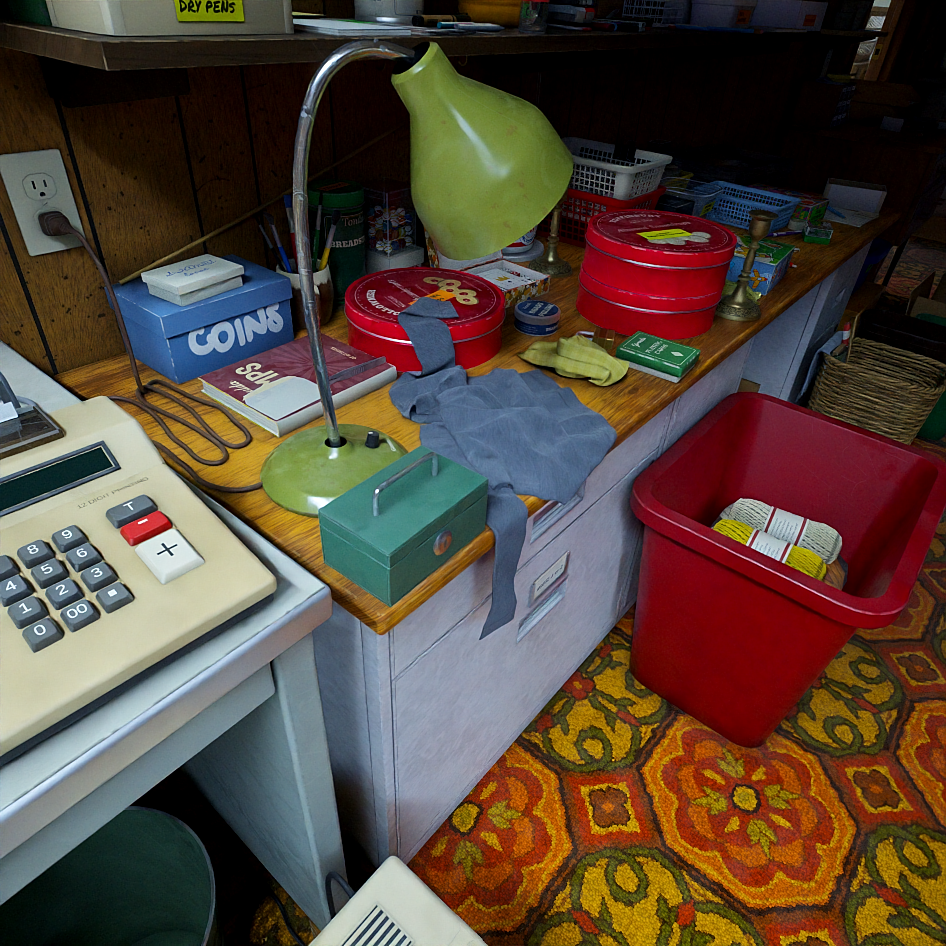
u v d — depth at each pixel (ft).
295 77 3.233
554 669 3.962
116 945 2.940
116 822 2.587
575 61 3.859
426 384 2.904
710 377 3.954
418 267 3.571
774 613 3.260
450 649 2.670
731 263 4.182
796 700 3.570
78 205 2.734
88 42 1.708
